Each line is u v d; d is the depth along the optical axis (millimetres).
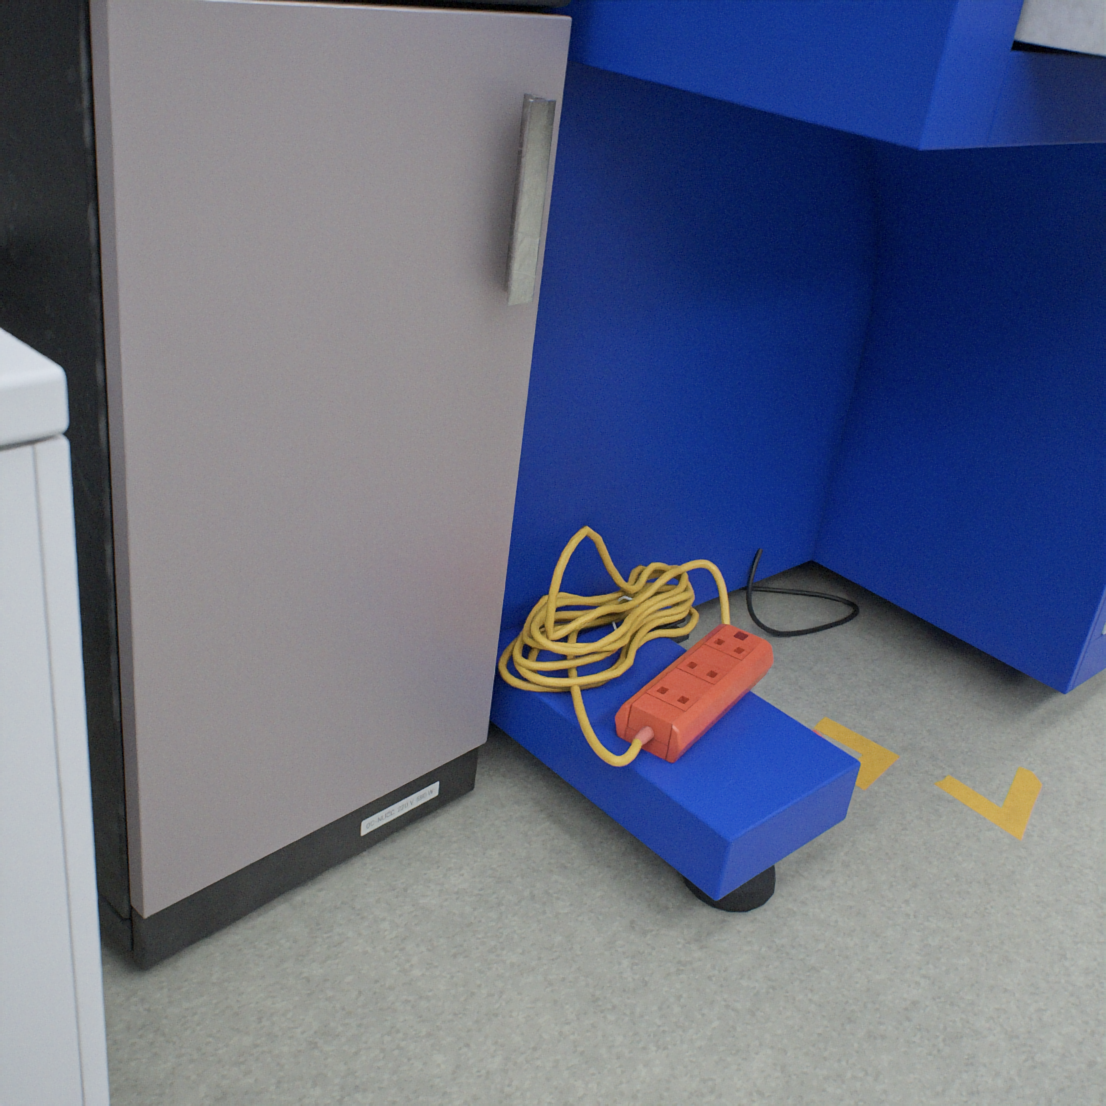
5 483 382
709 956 930
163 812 782
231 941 885
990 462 1232
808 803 943
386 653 882
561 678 1002
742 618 1397
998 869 1062
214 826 822
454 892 957
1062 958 975
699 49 742
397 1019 843
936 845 1081
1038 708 1304
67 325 659
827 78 682
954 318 1216
